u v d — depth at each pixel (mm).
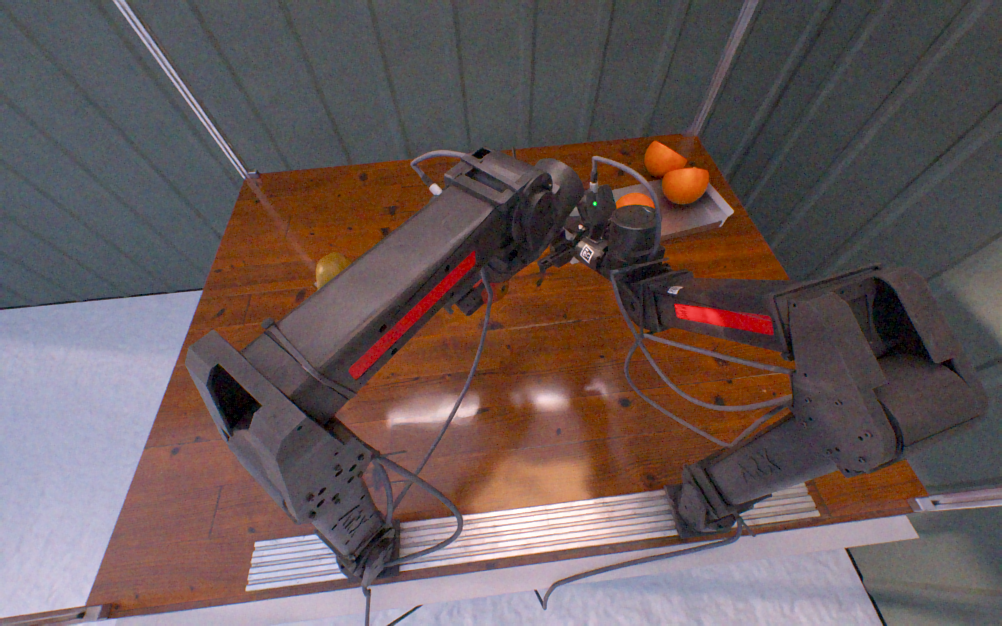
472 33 1111
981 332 881
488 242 289
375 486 606
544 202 308
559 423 650
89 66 1085
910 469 596
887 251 1068
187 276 1870
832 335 238
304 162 1409
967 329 907
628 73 1254
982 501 497
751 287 333
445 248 256
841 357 235
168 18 1011
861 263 1145
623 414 655
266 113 1245
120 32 1023
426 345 737
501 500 590
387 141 1372
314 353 211
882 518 565
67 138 1249
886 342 270
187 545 570
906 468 597
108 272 1791
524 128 1373
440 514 582
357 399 683
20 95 1129
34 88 1117
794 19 1166
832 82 1173
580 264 832
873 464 235
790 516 549
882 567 1175
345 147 1374
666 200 928
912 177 989
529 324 755
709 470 442
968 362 242
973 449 918
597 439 634
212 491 609
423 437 644
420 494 598
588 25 1124
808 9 1147
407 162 1036
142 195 1458
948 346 243
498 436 641
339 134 1329
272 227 919
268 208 955
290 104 1229
